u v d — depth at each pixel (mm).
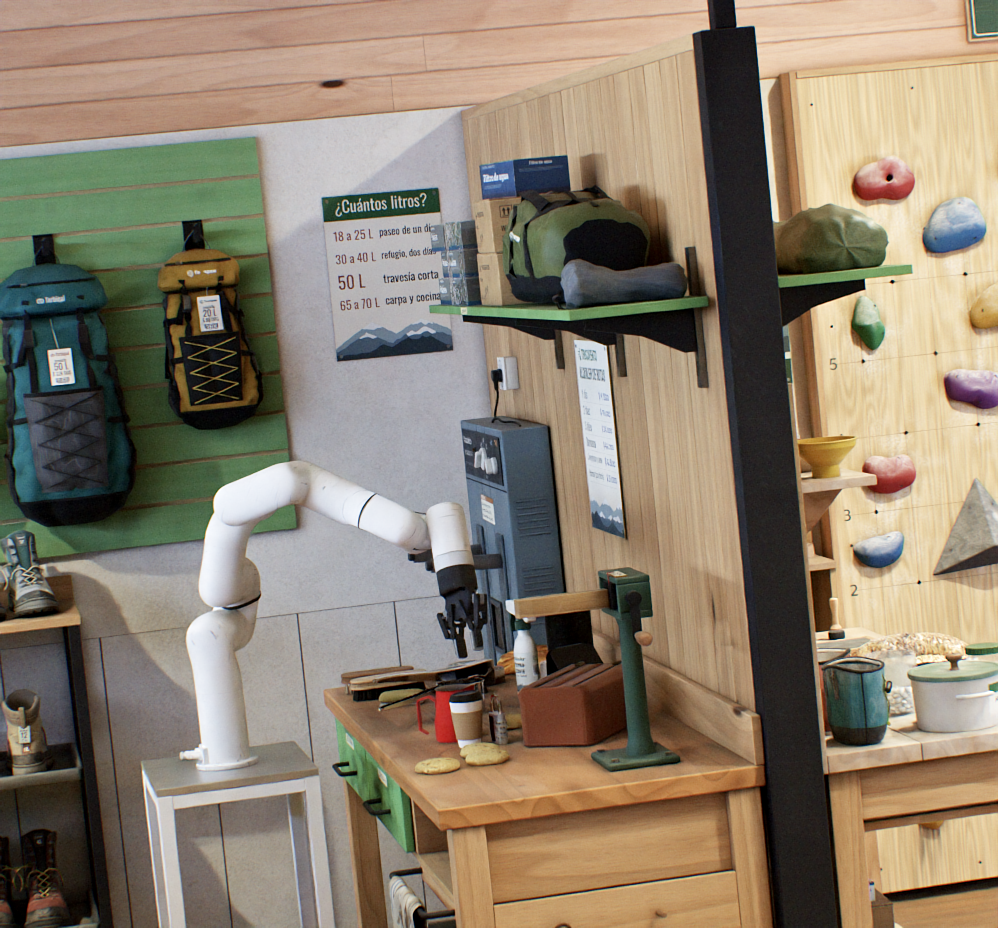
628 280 5036
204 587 5644
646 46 7257
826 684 5156
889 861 7425
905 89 7309
